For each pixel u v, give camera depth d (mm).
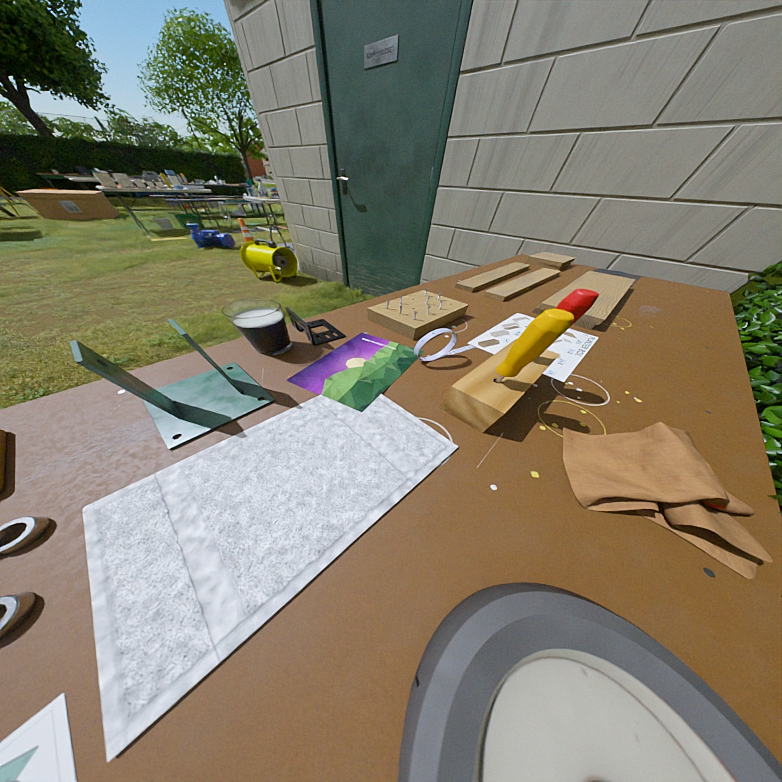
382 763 127
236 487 232
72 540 197
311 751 129
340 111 1313
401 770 114
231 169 9761
